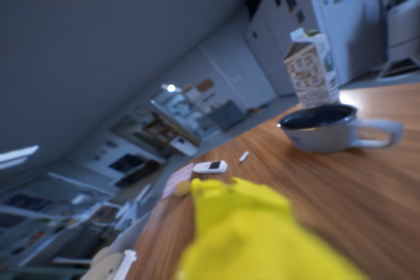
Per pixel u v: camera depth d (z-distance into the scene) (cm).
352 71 131.2
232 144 41.2
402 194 10.3
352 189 12.5
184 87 232.3
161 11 109.5
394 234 8.9
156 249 20.3
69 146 271.4
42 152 220.8
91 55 108.1
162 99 372.2
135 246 23.9
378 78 112.0
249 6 172.5
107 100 191.4
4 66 79.5
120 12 90.9
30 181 323.2
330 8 100.9
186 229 20.3
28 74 92.1
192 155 240.1
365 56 123.7
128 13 94.8
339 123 13.3
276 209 6.4
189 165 45.8
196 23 151.6
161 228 24.2
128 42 118.5
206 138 309.2
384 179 11.8
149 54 152.1
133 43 123.0
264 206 6.4
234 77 229.4
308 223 12.1
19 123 129.4
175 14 121.3
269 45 167.3
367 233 9.6
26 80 95.1
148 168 297.1
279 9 121.5
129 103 241.6
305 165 18.1
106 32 97.9
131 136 350.6
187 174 39.0
